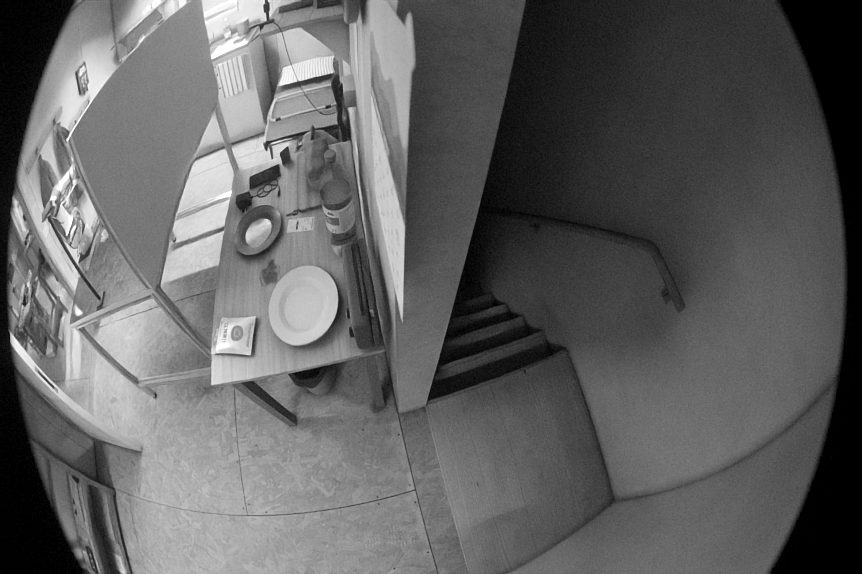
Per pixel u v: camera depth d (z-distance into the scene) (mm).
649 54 745
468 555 1156
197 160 2308
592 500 1285
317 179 1075
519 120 1822
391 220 479
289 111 2085
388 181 446
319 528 1153
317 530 1146
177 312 858
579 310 1571
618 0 770
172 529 880
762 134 326
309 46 2479
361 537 1163
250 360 800
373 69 440
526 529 1224
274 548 1048
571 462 1400
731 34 294
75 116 627
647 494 1009
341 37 1058
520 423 1503
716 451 610
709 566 208
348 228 914
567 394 1592
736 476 406
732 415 556
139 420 1139
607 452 1371
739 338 559
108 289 634
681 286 861
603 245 1310
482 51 297
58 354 901
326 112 2084
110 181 425
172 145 824
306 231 1045
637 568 512
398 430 1444
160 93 663
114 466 864
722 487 453
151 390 1217
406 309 689
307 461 1310
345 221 885
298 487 1237
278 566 1001
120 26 864
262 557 1003
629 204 1093
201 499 1061
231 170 2239
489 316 2436
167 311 805
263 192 1125
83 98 688
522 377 1629
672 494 788
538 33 1380
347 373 1557
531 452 1428
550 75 1404
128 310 1476
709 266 706
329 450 1354
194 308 1603
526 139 1796
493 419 1507
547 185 1685
